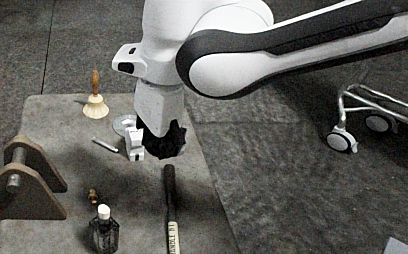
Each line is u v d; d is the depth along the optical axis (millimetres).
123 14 3491
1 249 800
